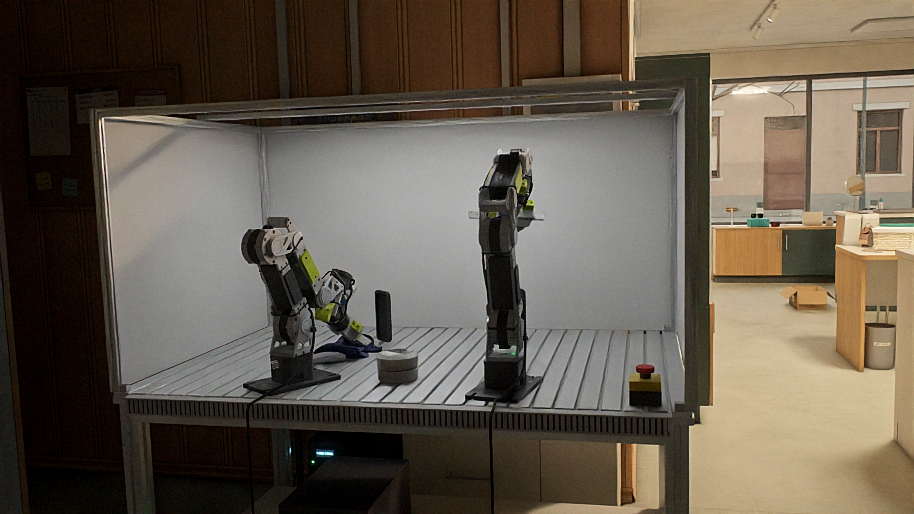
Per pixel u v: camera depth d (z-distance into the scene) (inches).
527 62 121.84
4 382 94.34
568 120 100.08
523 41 121.63
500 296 73.76
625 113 97.91
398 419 71.02
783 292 296.01
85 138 139.05
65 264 143.14
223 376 83.50
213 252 97.22
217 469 140.64
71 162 140.16
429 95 68.66
